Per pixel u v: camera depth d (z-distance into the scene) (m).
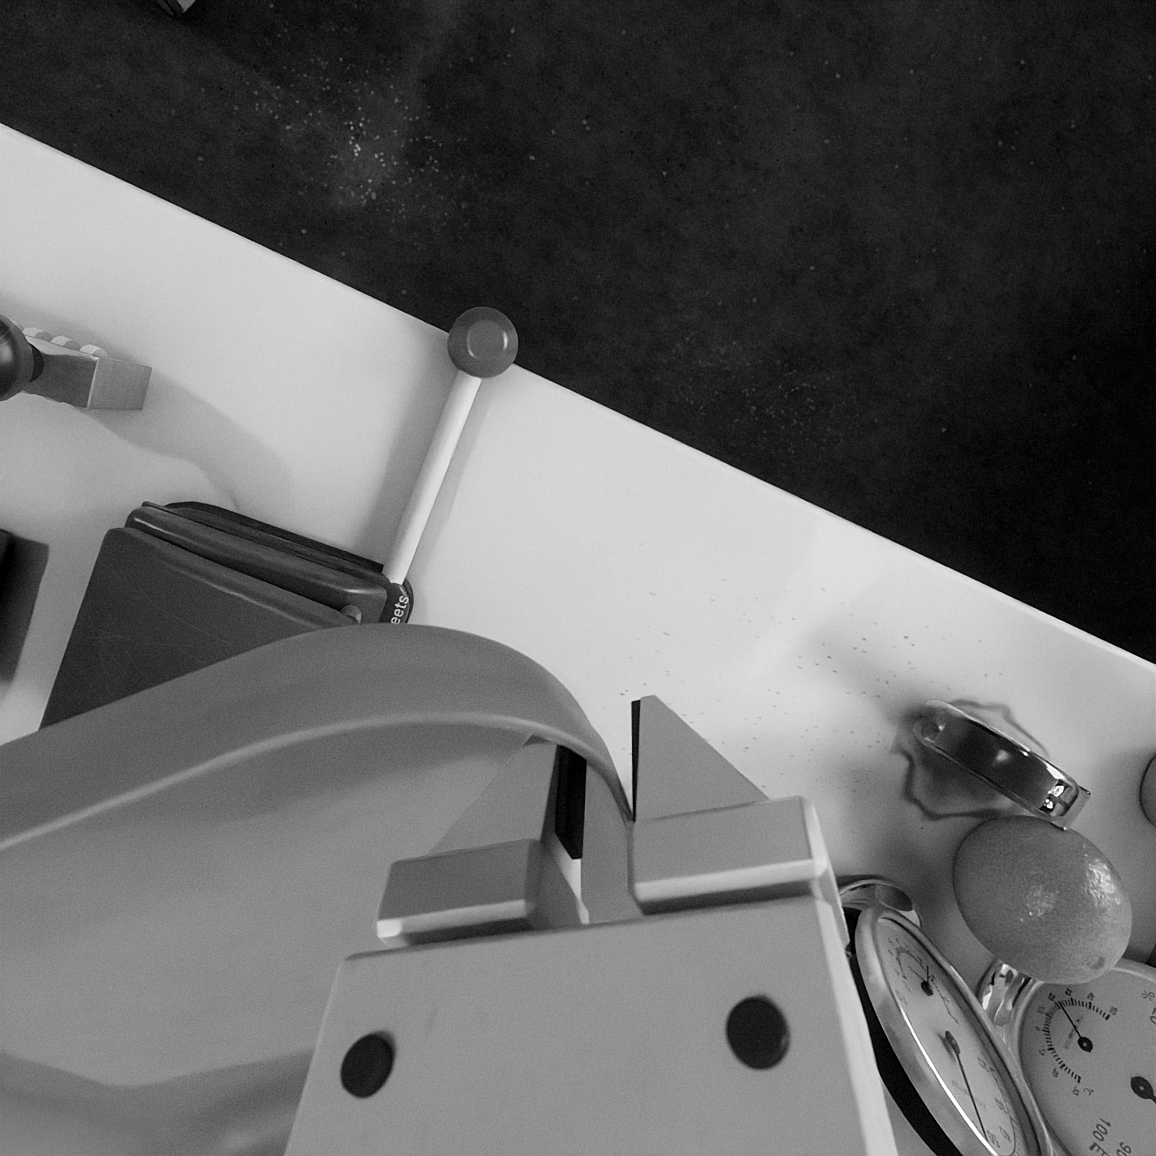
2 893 0.126
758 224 1.094
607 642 0.371
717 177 1.068
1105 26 1.151
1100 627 1.370
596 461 0.352
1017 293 1.205
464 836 0.118
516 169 1.009
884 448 1.207
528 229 1.027
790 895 0.094
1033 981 0.447
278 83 0.931
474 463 0.340
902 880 0.439
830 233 1.120
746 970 0.080
